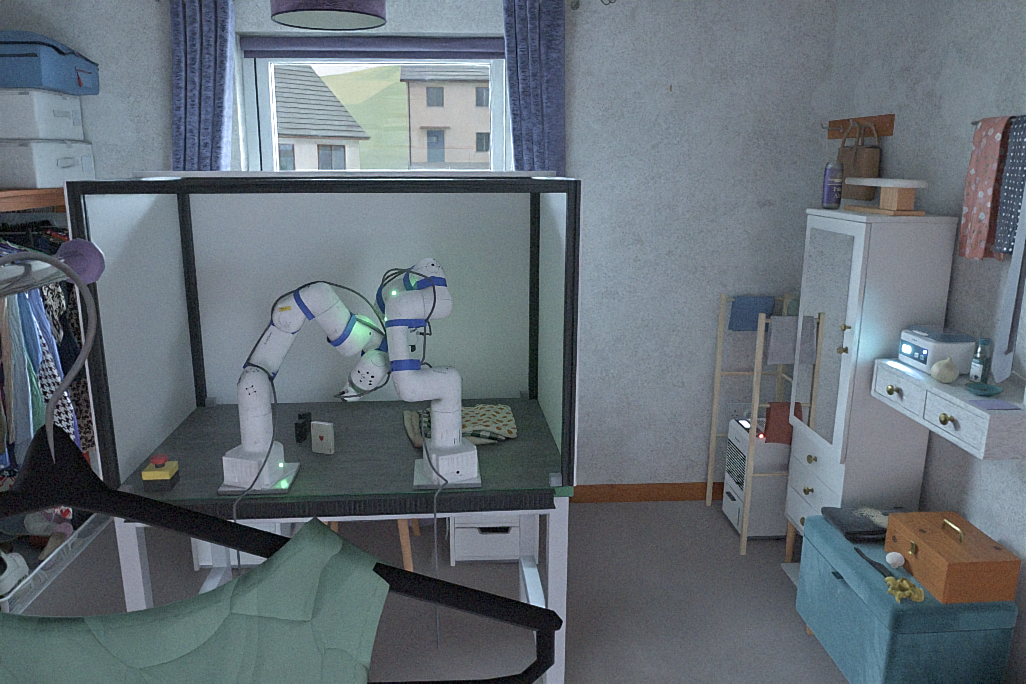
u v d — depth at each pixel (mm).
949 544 2142
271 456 1912
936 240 2459
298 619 340
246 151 3369
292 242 2502
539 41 3127
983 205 2235
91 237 1806
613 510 3644
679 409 3658
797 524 3020
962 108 2442
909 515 2324
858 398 2572
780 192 3443
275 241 2497
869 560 2264
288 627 341
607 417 3648
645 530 3444
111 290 1914
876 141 2927
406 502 1894
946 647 2080
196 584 2979
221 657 343
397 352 1881
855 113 3136
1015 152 2095
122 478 1959
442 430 1953
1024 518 2179
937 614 2052
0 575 2747
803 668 2489
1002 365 1883
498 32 3225
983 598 2074
